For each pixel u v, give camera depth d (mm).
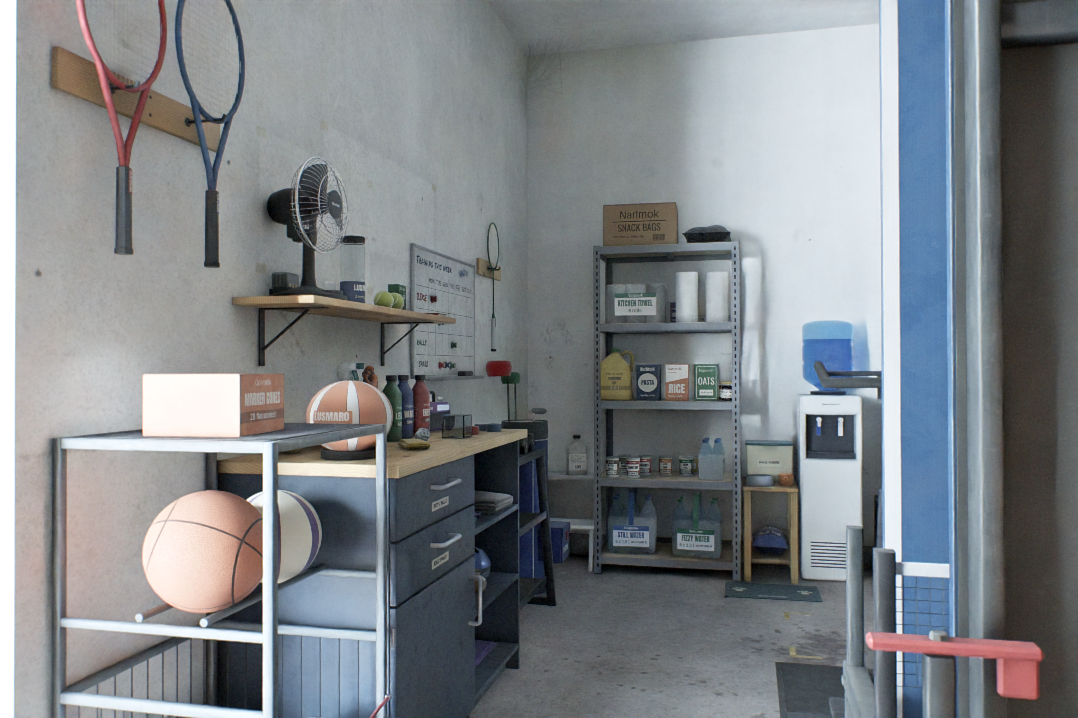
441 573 2342
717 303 4589
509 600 3196
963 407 759
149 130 1923
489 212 4455
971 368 741
